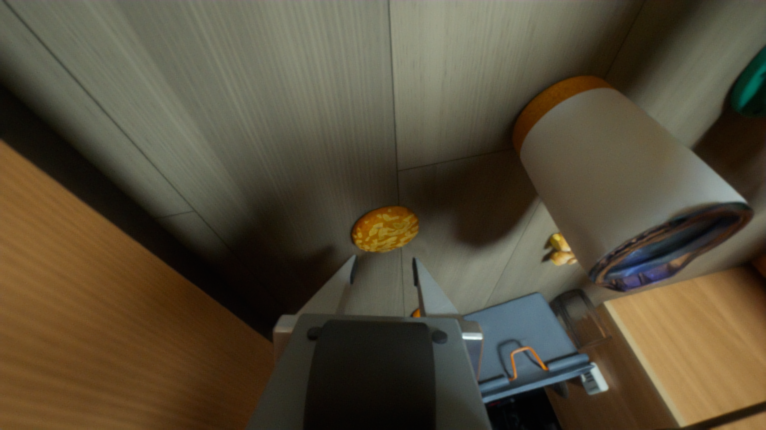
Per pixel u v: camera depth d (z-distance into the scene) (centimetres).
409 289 46.1
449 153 25.9
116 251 13.0
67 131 17.5
